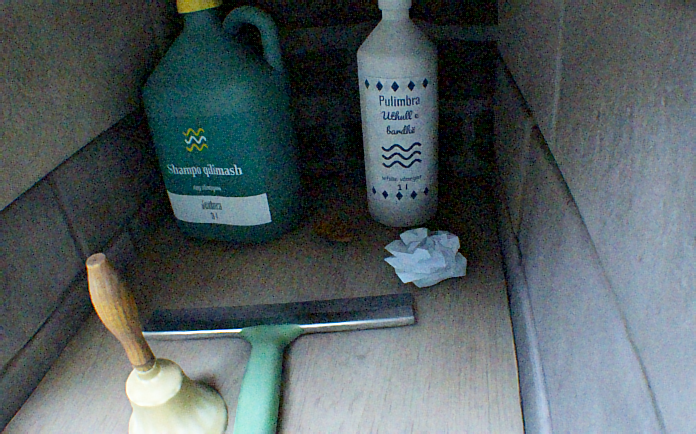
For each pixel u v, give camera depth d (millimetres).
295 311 421
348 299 430
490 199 579
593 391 188
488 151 669
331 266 487
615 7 160
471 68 607
